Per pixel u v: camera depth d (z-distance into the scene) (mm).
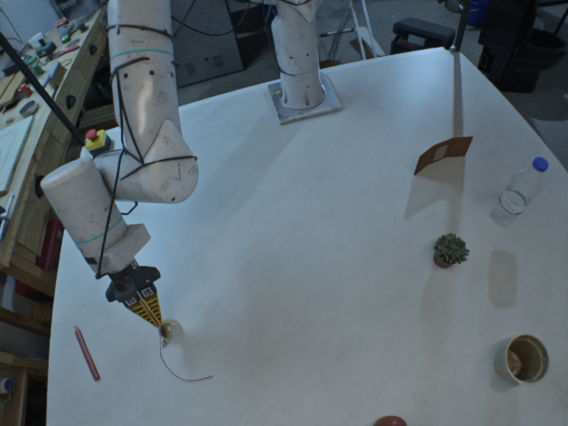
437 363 565
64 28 1530
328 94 1000
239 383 610
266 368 618
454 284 641
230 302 706
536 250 639
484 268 645
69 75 1290
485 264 649
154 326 701
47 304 1448
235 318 684
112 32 423
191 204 871
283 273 723
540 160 528
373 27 2652
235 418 574
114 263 489
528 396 490
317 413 557
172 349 667
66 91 1311
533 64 1709
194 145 996
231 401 592
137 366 656
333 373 593
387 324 625
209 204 861
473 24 2481
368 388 566
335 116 964
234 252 771
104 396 626
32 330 1381
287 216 801
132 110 442
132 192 488
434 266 671
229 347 652
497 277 629
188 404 599
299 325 655
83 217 469
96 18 1627
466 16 942
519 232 671
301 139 934
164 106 460
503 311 588
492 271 638
